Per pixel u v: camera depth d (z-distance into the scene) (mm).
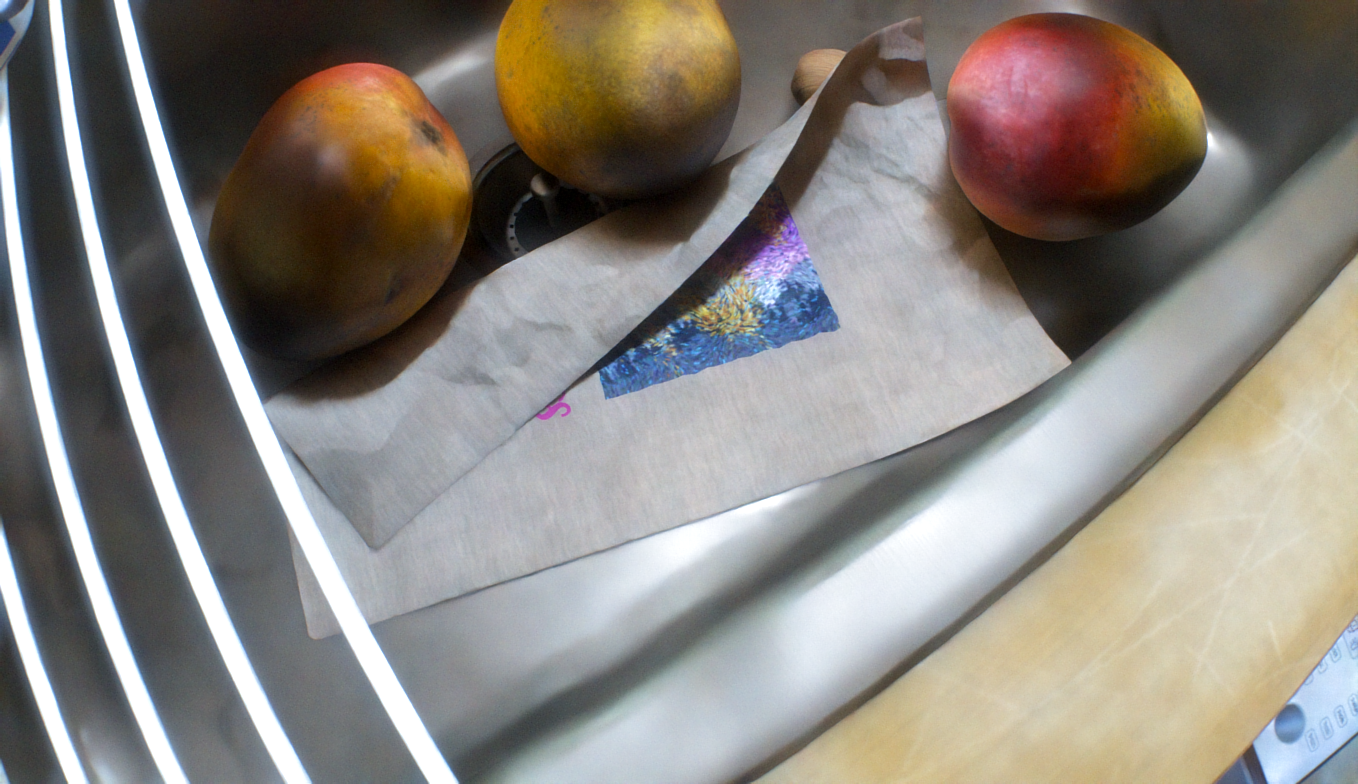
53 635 346
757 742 158
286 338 344
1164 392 187
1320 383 191
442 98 477
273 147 321
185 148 423
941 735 161
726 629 170
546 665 353
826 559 176
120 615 357
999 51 354
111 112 372
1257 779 614
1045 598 172
